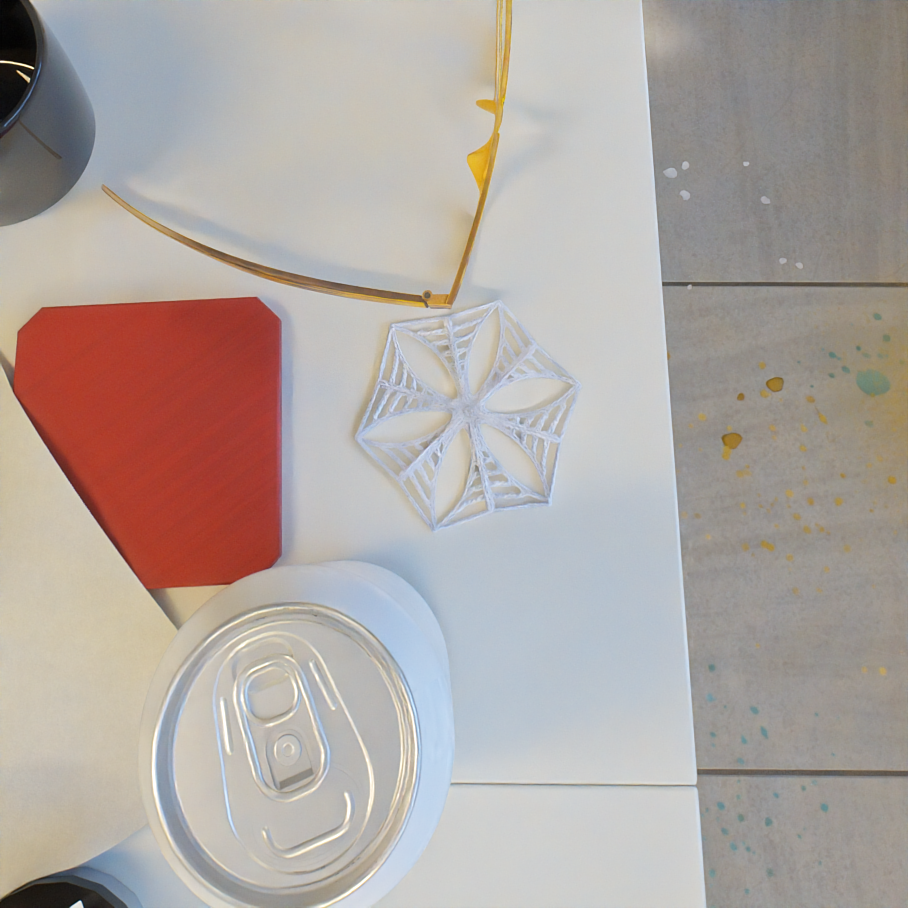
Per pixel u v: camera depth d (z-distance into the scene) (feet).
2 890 1.215
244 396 1.400
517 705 1.297
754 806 3.767
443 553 1.356
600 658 1.314
